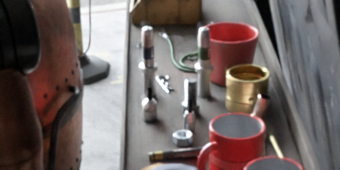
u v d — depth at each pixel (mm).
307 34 1343
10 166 674
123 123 1300
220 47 1393
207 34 1348
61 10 1122
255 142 1087
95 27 4058
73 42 1162
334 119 1207
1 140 660
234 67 1360
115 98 3306
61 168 1157
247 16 1771
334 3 668
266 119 1323
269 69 1498
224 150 1090
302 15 1352
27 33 651
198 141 1259
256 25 1659
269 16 1785
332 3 670
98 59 3587
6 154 663
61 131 1131
